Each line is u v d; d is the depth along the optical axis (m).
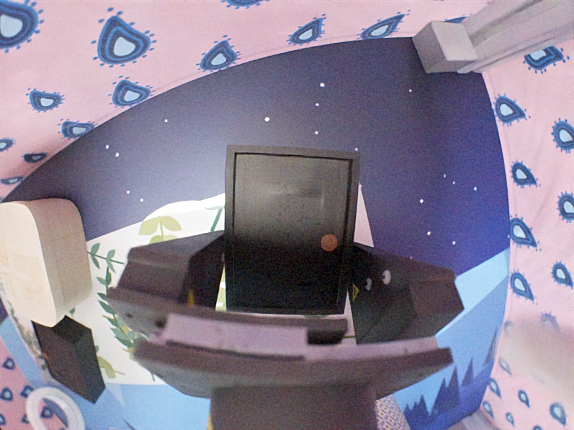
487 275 0.213
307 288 0.161
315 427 0.050
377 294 0.115
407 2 0.116
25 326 0.194
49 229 0.136
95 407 0.220
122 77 0.122
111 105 0.150
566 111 0.098
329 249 0.152
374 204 0.194
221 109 0.177
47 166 0.171
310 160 0.149
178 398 0.216
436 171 0.193
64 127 0.137
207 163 0.182
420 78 0.180
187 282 0.083
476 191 0.198
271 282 0.159
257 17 0.115
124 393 0.214
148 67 0.126
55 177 0.174
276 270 0.158
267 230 0.154
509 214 0.204
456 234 0.203
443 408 0.246
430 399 0.238
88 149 0.173
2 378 0.146
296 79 0.177
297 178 0.151
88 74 0.098
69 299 0.152
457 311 0.081
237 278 0.158
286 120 0.181
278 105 0.179
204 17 0.100
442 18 0.136
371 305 0.119
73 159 0.173
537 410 0.123
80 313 0.194
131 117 0.173
